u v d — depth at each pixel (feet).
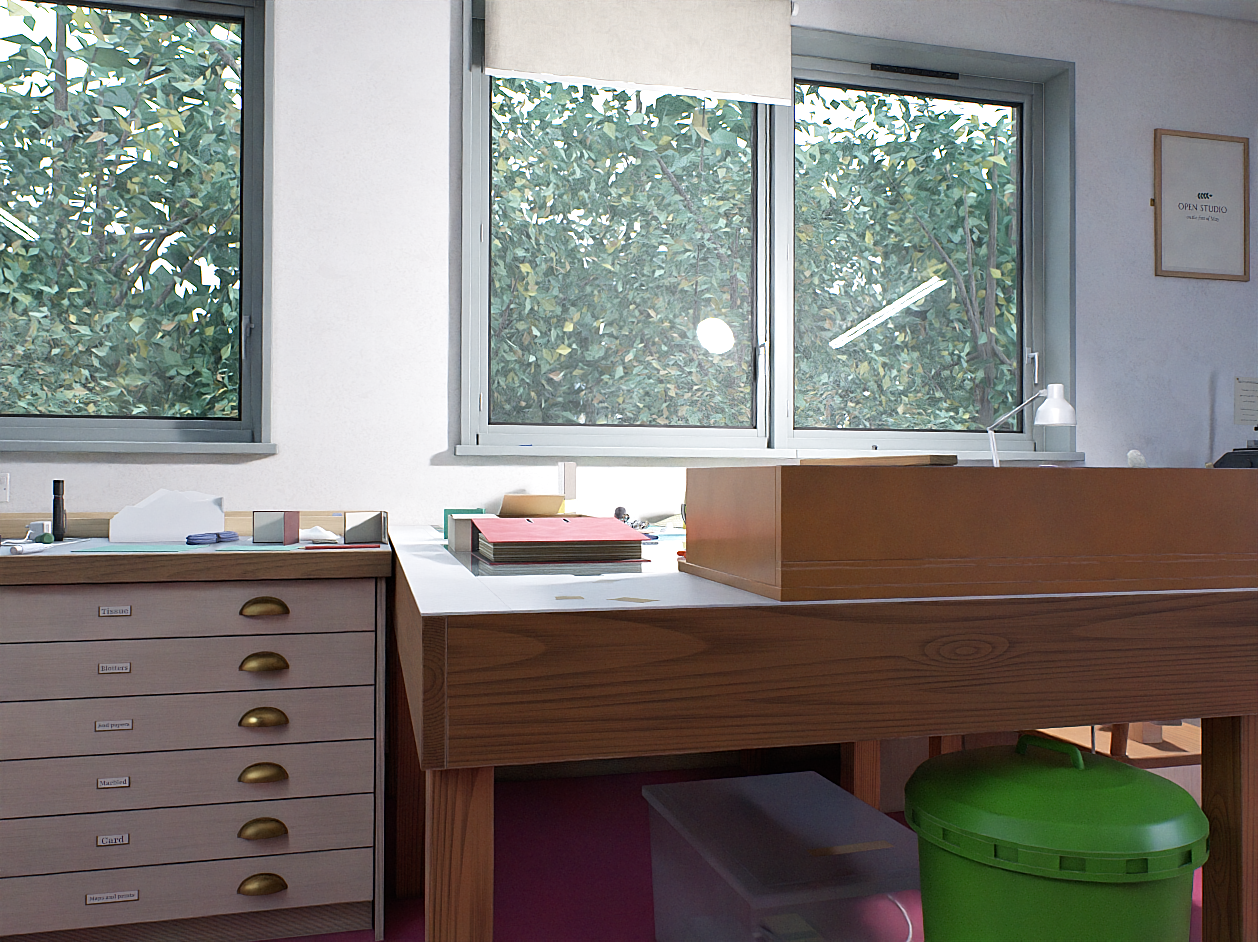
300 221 10.786
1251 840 5.086
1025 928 4.492
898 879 8.526
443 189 11.165
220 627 7.122
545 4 11.219
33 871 6.813
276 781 7.204
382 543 8.064
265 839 7.182
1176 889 4.498
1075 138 13.203
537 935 7.462
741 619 4.315
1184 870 4.419
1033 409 13.464
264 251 10.583
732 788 11.002
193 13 10.989
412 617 4.770
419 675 4.128
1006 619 4.636
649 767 11.621
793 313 12.705
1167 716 4.849
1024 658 4.657
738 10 11.788
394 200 11.032
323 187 10.848
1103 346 13.276
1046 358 13.455
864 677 4.455
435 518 11.106
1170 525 4.873
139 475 10.367
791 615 4.372
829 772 11.612
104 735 6.930
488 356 11.747
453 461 11.161
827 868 8.760
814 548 4.409
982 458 12.568
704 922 7.289
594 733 4.150
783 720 4.358
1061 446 13.153
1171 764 7.008
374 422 10.955
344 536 7.996
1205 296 13.689
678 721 4.240
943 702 4.551
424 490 11.079
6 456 10.066
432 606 4.177
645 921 7.703
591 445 11.954
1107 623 4.771
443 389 11.142
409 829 8.122
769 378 12.524
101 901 6.913
